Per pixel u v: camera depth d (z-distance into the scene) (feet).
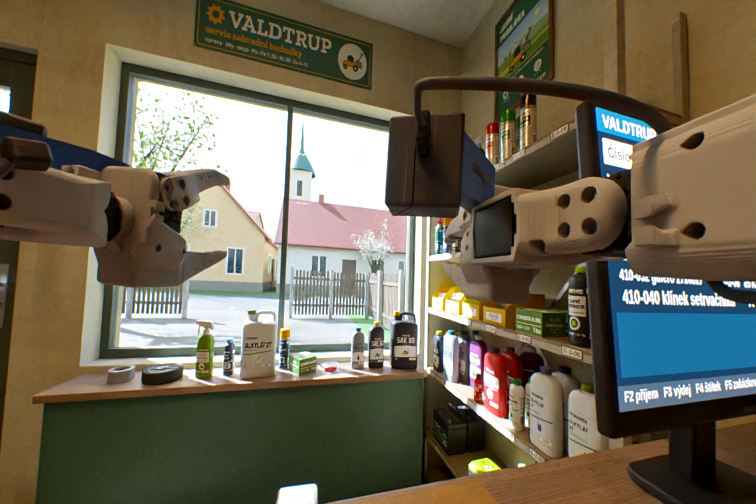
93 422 3.971
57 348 4.486
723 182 0.212
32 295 4.422
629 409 0.928
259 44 5.576
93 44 4.785
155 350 5.228
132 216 0.540
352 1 5.952
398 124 0.463
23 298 4.389
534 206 0.384
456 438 5.087
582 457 1.444
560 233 0.358
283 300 5.933
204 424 4.373
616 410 0.913
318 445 4.867
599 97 0.252
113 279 0.544
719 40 2.537
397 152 0.459
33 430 4.362
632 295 0.988
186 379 4.514
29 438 4.344
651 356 0.985
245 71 5.491
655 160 0.257
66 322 4.532
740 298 0.260
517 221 0.401
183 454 4.275
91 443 3.955
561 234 0.358
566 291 3.928
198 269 0.727
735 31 2.442
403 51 6.535
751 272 0.205
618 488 1.232
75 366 4.543
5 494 4.239
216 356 5.428
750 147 0.199
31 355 4.390
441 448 5.252
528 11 4.817
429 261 6.094
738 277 0.218
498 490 1.186
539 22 4.568
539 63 4.533
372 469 5.132
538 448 3.139
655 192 0.256
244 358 4.664
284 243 5.985
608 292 0.957
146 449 4.141
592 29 3.712
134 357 5.131
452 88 0.294
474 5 5.911
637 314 0.986
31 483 4.331
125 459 4.062
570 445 2.770
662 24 2.961
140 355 5.157
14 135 0.501
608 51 2.493
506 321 3.727
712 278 0.250
